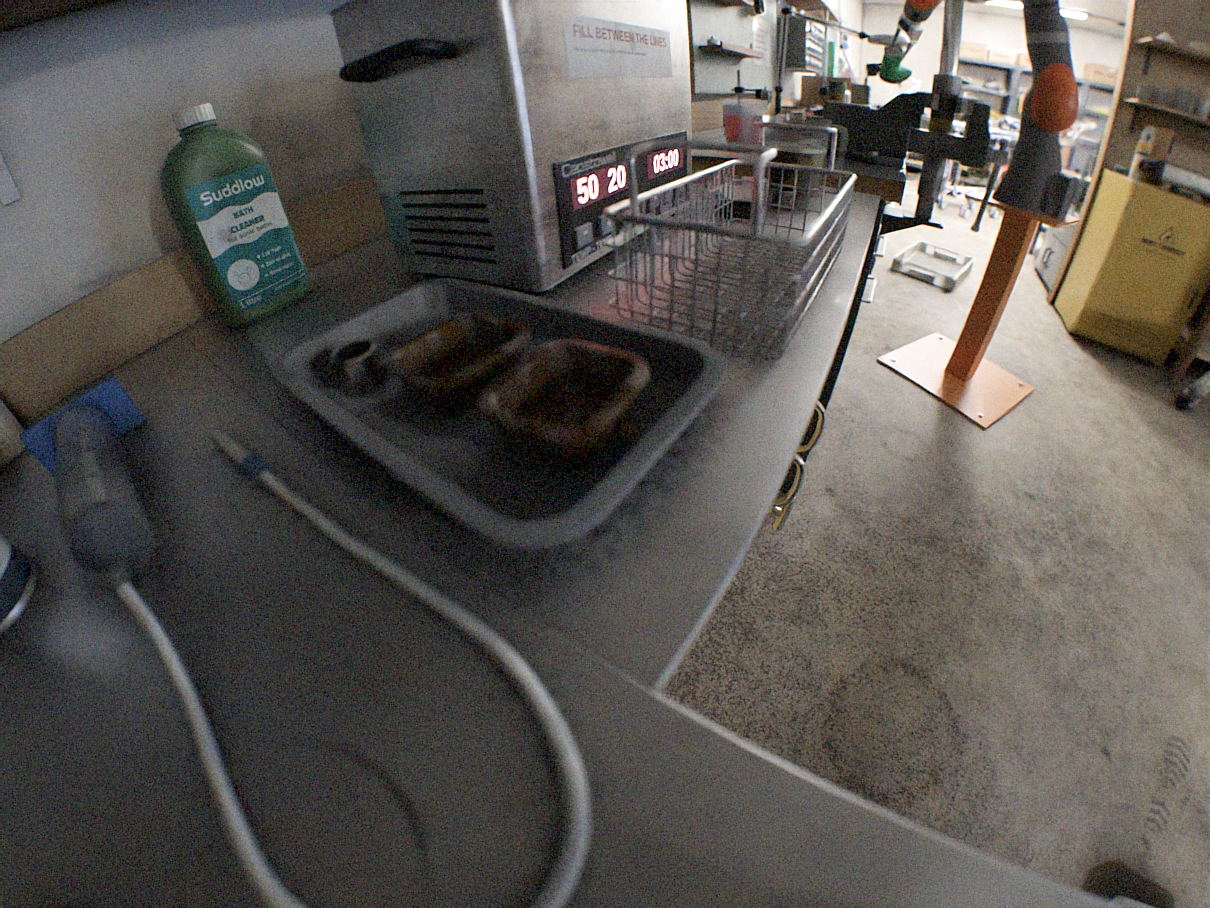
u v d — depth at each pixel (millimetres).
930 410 1296
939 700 630
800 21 1494
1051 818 347
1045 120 711
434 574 176
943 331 1659
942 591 815
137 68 335
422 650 150
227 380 341
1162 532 644
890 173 630
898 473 1126
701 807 95
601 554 173
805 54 1586
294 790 110
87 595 179
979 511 946
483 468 216
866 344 1666
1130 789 290
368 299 428
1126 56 767
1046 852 305
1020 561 792
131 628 163
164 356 415
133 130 364
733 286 345
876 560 935
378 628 159
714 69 1198
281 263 432
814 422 992
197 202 344
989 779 466
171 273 437
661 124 399
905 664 717
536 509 192
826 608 877
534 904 77
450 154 310
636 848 89
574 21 259
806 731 678
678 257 243
